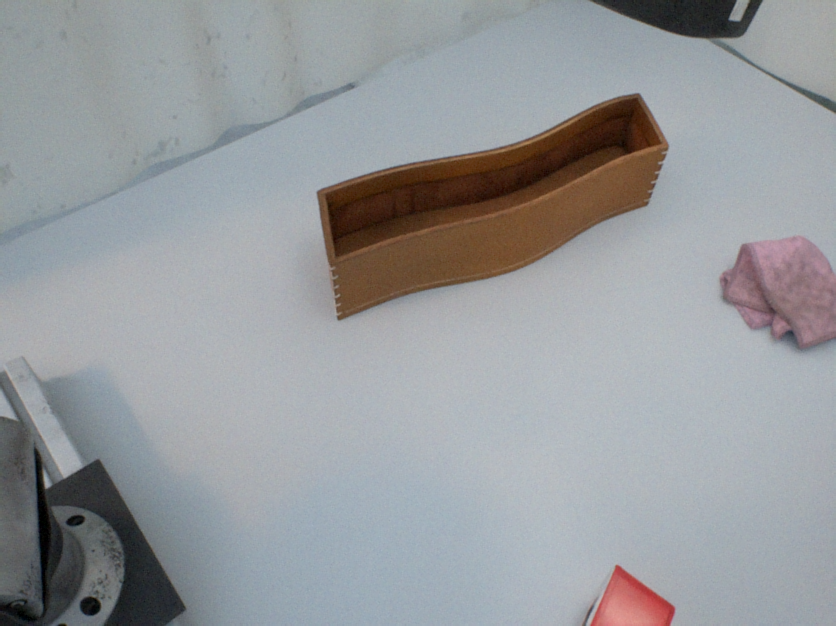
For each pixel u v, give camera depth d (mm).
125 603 477
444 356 655
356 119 851
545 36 962
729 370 653
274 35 772
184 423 609
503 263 701
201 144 808
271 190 777
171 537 551
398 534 556
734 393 639
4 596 360
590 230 752
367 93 880
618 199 743
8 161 687
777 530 565
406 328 672
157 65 721
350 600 527
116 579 475
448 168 700
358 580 535
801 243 682
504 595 531
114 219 746
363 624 517
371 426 611
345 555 546
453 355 656
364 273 643
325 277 707
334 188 667
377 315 681
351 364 648
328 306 686
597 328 677
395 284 676
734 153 830
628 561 548
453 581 536
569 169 785
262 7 741
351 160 808
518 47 945
